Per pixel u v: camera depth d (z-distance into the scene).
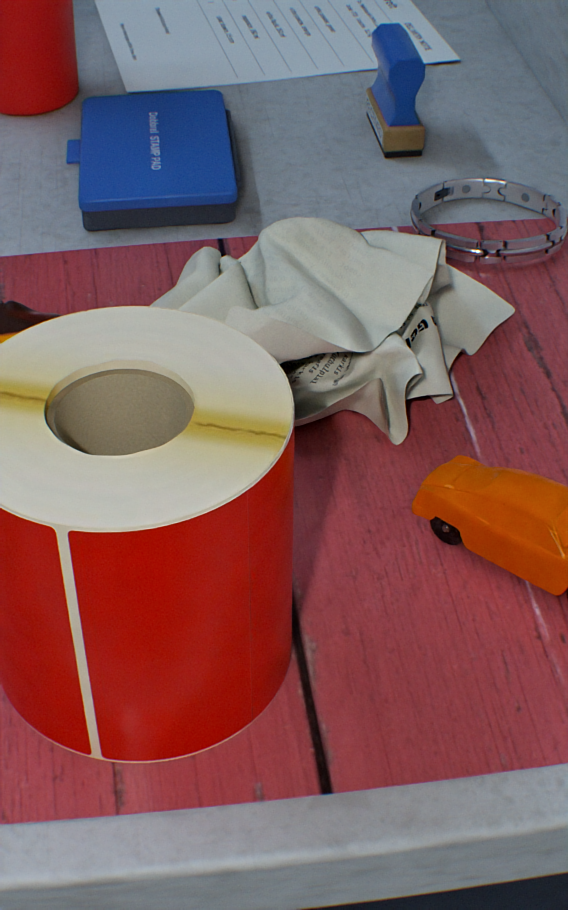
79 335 0.423
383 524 0.511
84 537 0.362
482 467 0.495
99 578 0.372
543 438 0.548
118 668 0.397
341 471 0.533
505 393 0.569
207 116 0.714
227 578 0.388
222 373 0.409
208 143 0.691
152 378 0.412
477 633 0.471
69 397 0.408
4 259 0.643
